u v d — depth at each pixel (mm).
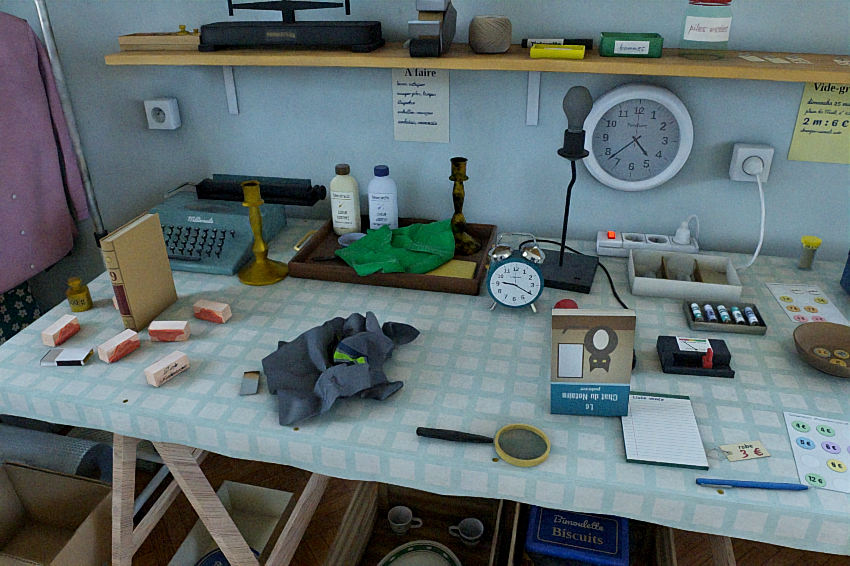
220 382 998
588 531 1365
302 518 1425
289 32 1247
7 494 1588
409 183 1510
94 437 1937
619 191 1401
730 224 1377
